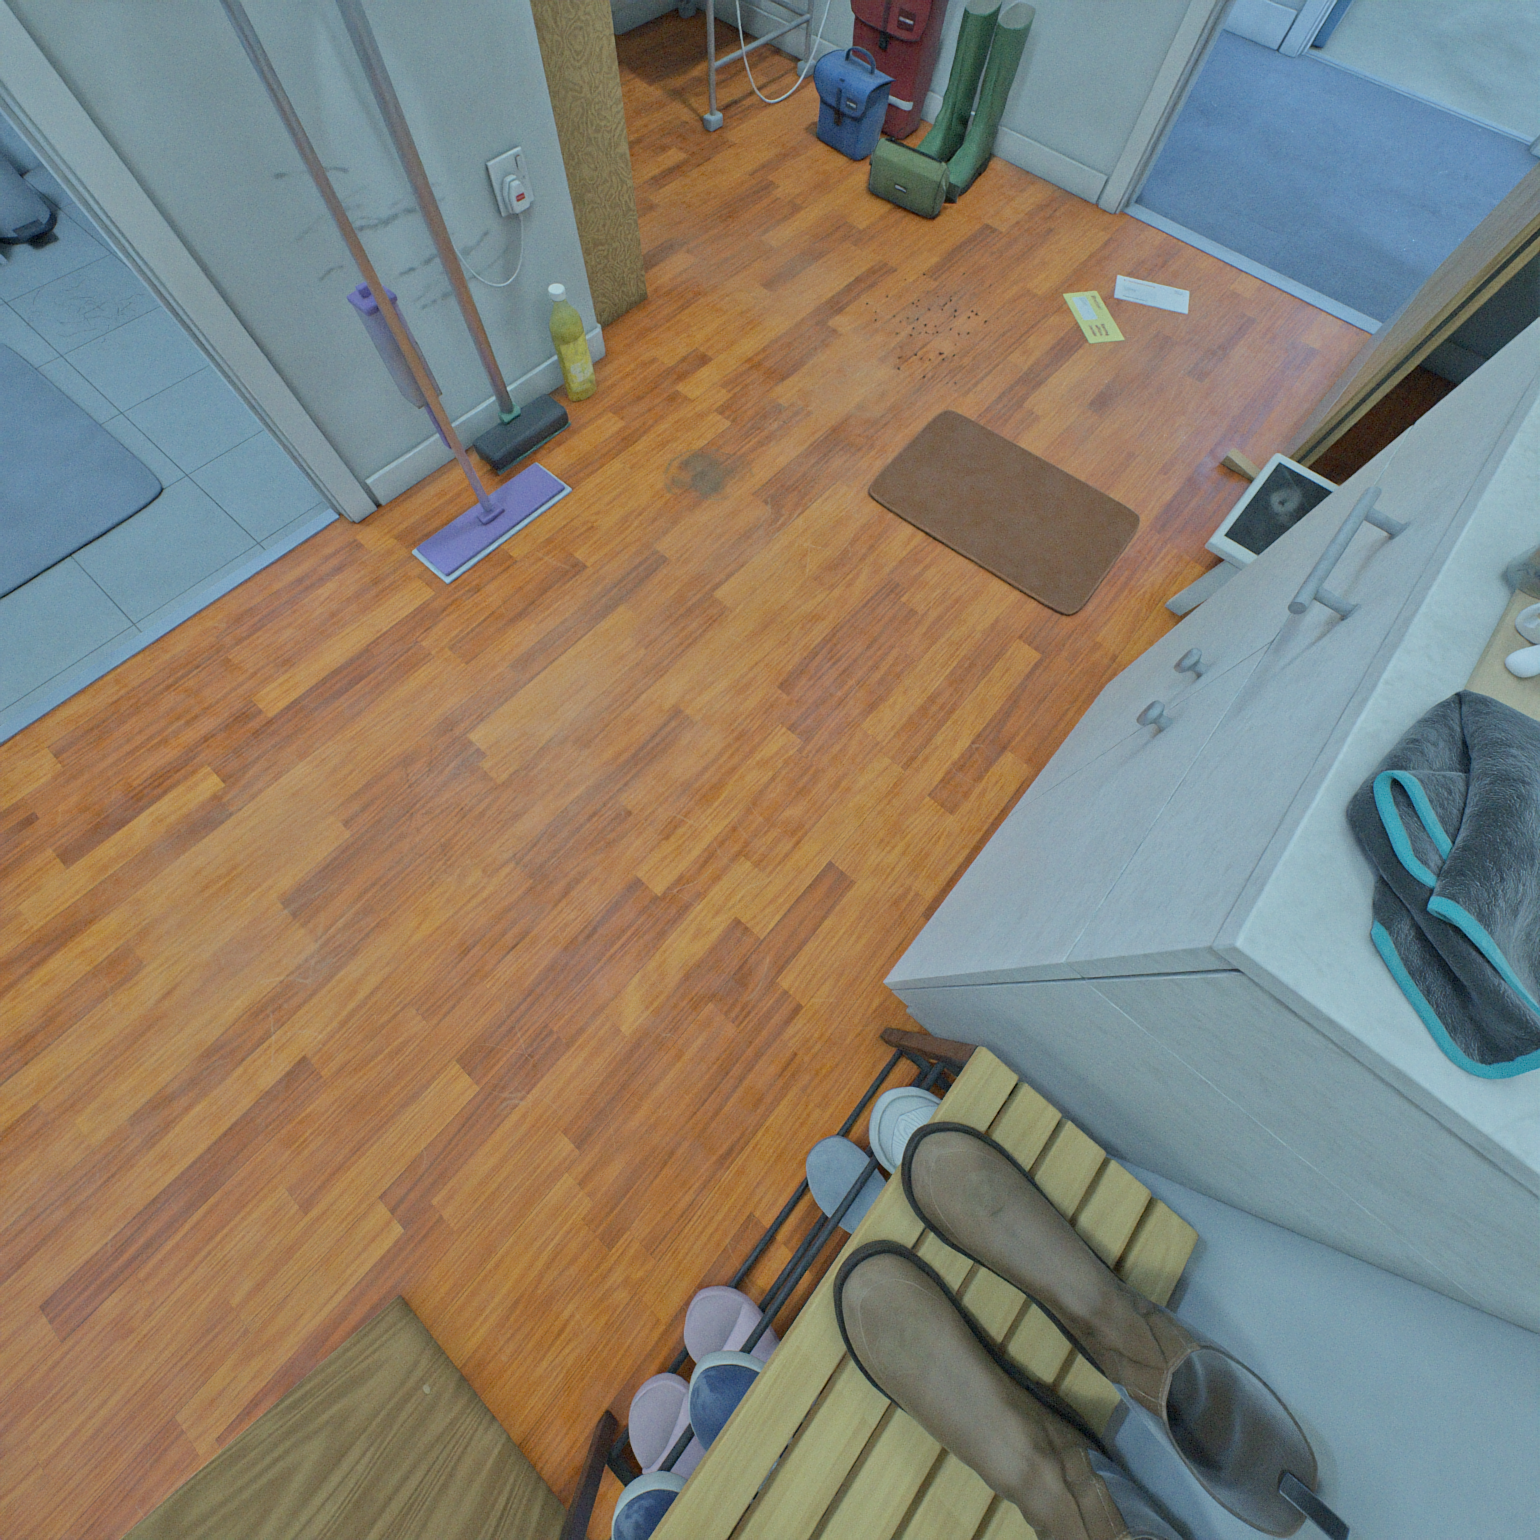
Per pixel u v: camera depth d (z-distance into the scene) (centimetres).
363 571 138.0
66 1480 83.3
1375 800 31.2
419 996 106.7
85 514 139.5
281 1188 96.0
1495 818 28.6
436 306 127.2
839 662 133.8
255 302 105.1
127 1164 96.4
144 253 91.1
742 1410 53.6
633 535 144.3
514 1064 103.4
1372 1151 35.4
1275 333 178.9
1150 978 38.8
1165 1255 58.6
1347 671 40.7
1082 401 165.9
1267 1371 48.5
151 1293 90.8
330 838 116.1
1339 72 236.3
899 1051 100.7
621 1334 91.0
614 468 151.6
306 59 92.0
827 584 141.2
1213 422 164.7
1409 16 255.5
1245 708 51.6
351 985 106.9
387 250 114.7
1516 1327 38.7
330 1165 97.3
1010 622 139.2
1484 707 32.5
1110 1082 59.0
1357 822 31.2
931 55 192.6
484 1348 89.8
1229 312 181.7
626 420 157.5
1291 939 29.9
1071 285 183.6
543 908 112.8
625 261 162.1
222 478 145.7
